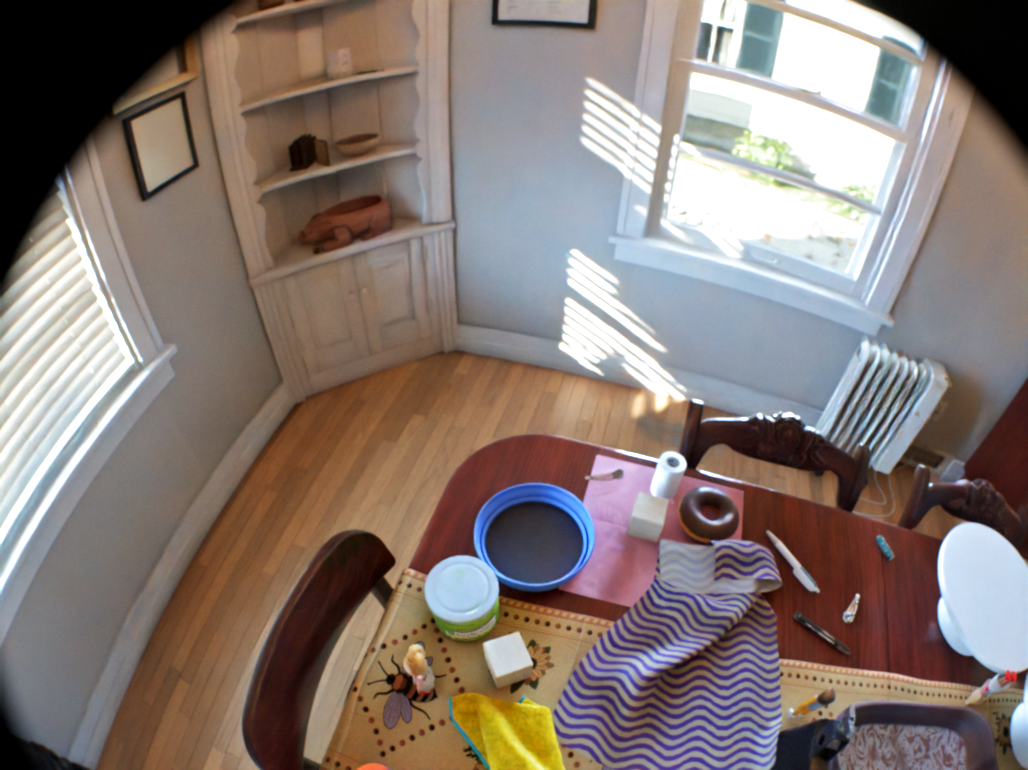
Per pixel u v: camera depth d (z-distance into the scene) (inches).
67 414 36.68
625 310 75.60
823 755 19.84
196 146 39.78
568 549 31.52
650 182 57.78
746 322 71.01
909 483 77.91
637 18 40.32
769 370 76.27
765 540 32.91
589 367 85.03
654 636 28.52
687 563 31.21
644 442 78.43
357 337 77.64
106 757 42.47
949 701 25.77
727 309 70.33
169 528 56.64
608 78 47.90
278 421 76.27
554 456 36.02
